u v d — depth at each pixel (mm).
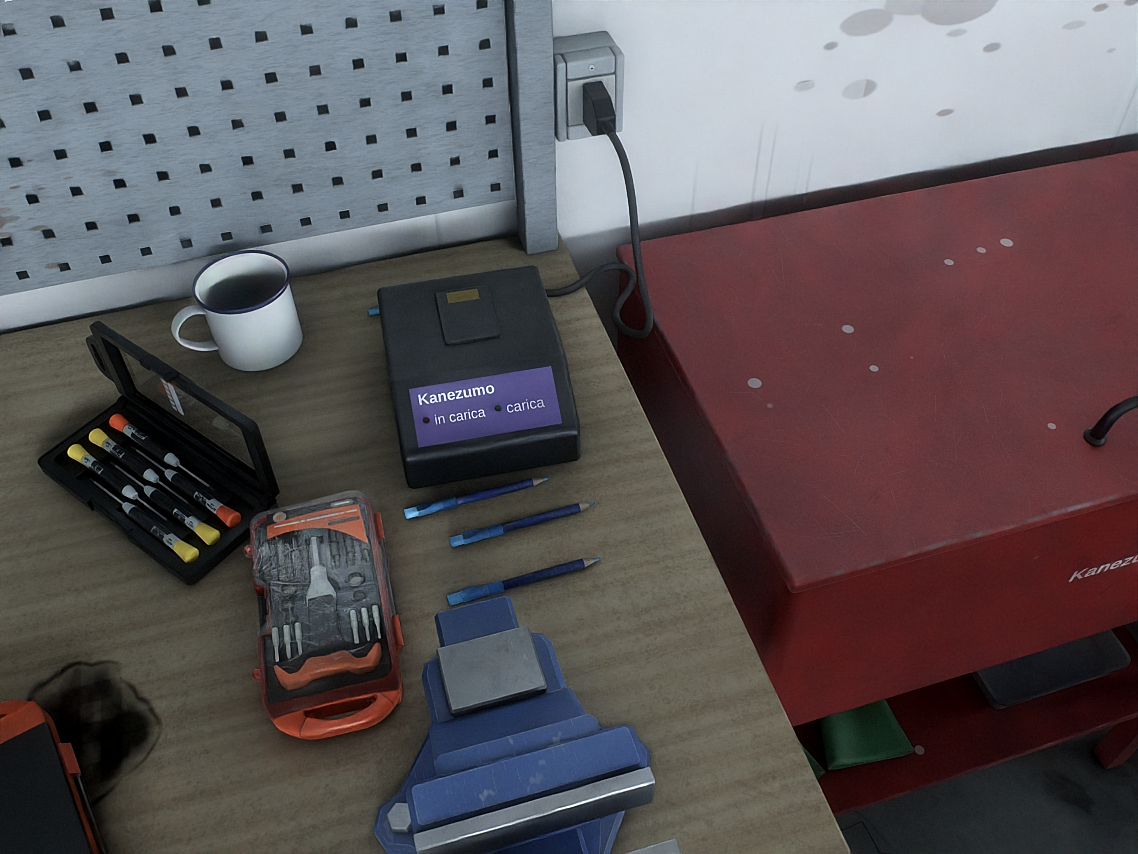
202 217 942
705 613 771
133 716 716
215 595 785
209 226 951
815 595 828
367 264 1058
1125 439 896
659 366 1033
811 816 665
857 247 1083
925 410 922
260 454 786
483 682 615
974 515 841
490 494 843
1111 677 1458
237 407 921
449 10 868
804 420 915
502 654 628
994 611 960
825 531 831
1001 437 899
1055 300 1023
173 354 969
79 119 842
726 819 665
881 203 1136
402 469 870
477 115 949
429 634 761
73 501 849
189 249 963
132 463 856
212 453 853
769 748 698
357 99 903
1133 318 1004
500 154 987
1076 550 916
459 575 796
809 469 876
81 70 814
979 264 1062
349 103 903
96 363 897
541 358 853
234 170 918
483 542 817
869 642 926
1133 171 1179
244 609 777
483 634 653
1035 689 1446
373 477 864
